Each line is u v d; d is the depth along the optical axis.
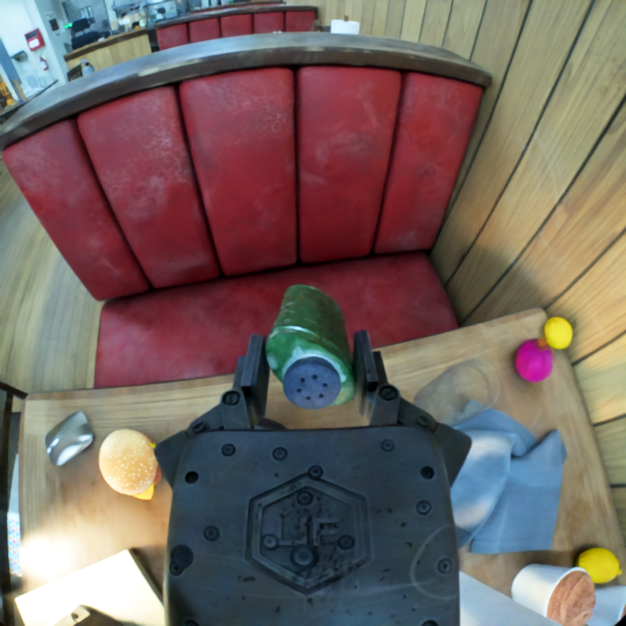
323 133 0.560
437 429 0.122
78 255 0.639
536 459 0.324
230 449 0.098
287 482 0.088
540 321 0.493
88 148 0.441
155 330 0.783
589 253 0.377
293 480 0.089
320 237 0.807
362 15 0.922
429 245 0.919
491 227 0.659
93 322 1.276
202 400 0.410
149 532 0.297
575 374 0.434
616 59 0.198
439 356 0.455
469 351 0.460
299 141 0.577
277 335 0.164
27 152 0.380
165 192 0.586
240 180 0.614
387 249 0.898
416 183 0.707
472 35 0.463
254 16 1.374
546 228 0.476
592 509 0.288
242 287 0.865
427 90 0.494
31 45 2.847
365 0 0.844
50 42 3.048
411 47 0.487
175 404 0.403
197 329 0.788
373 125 0.559
